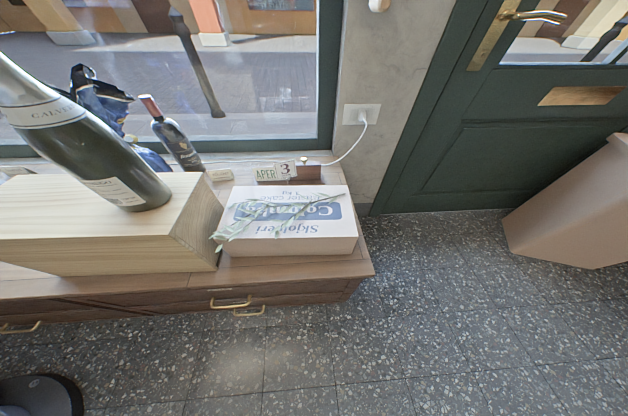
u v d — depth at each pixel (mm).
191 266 473
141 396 727
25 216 352
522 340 866
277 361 803
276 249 505
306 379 767
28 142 239
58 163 260
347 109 708
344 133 800
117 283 484
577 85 703
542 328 899
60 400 685
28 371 770
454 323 908
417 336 870
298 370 785
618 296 1003
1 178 747
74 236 325
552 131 871
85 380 755
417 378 774
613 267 1112
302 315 921
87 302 554
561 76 673
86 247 365
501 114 778
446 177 1081
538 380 775
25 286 475
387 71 624
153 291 491
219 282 489
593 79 690
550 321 919
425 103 704
